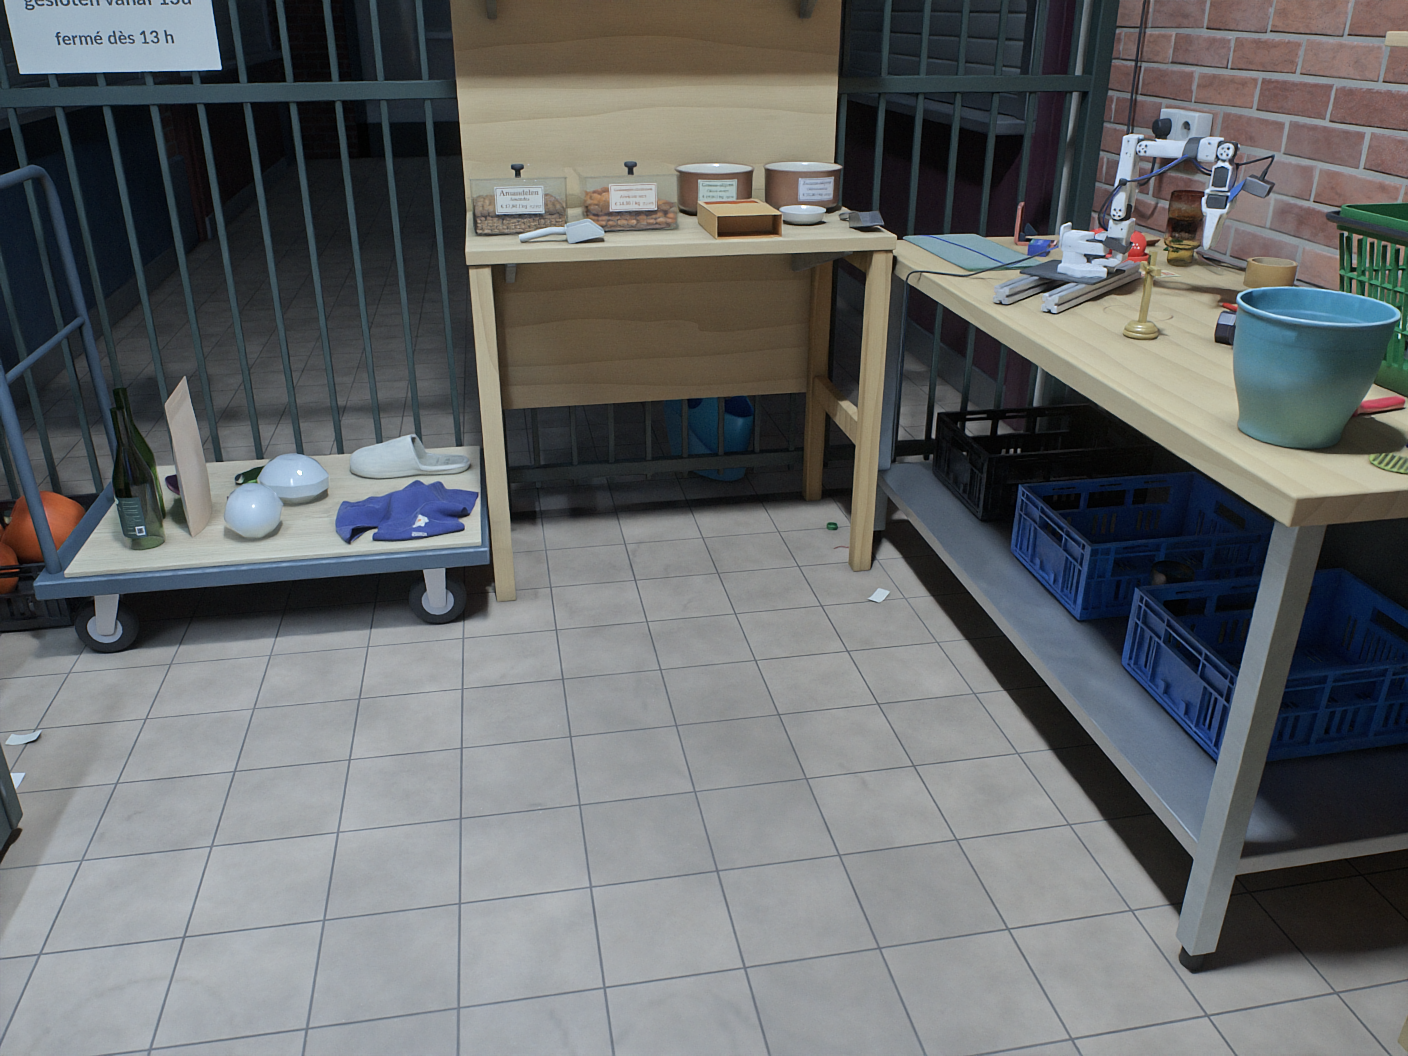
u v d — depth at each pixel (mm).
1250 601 2128
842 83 2718
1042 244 2418
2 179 2156
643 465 3036
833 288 2935
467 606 2542
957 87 2772
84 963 1585
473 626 2460
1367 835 1540
